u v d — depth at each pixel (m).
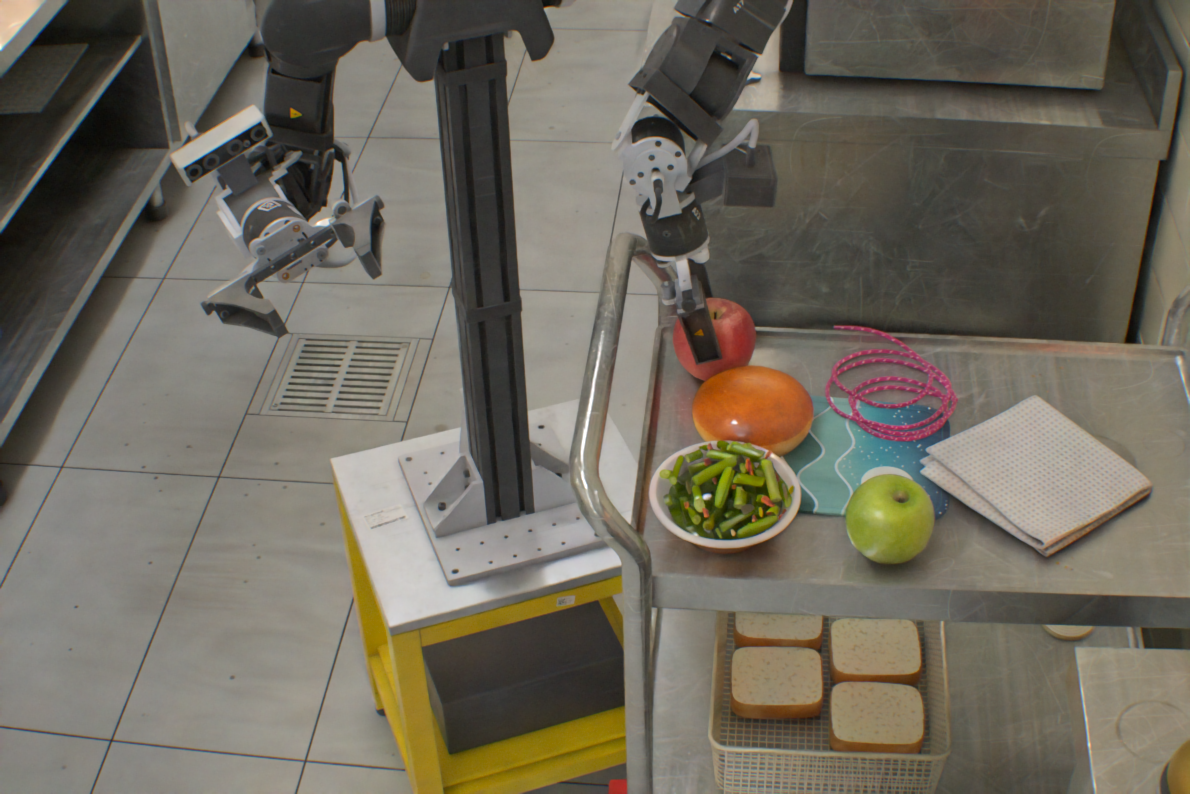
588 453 1.285
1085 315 1.985
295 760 2.254
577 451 1.287
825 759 1.500
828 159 1.890
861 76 1.895
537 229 3.350
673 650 1.716
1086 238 1.916
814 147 1.882
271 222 1.362
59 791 2.202
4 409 2.637
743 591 1.331
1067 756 1.579
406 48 1.508
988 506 1.383
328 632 2.454
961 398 1.523
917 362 1.569
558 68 3.939
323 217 3.414
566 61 3.969
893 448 1.462
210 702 2.341
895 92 1.891
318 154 1.617
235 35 3.641
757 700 1.625
